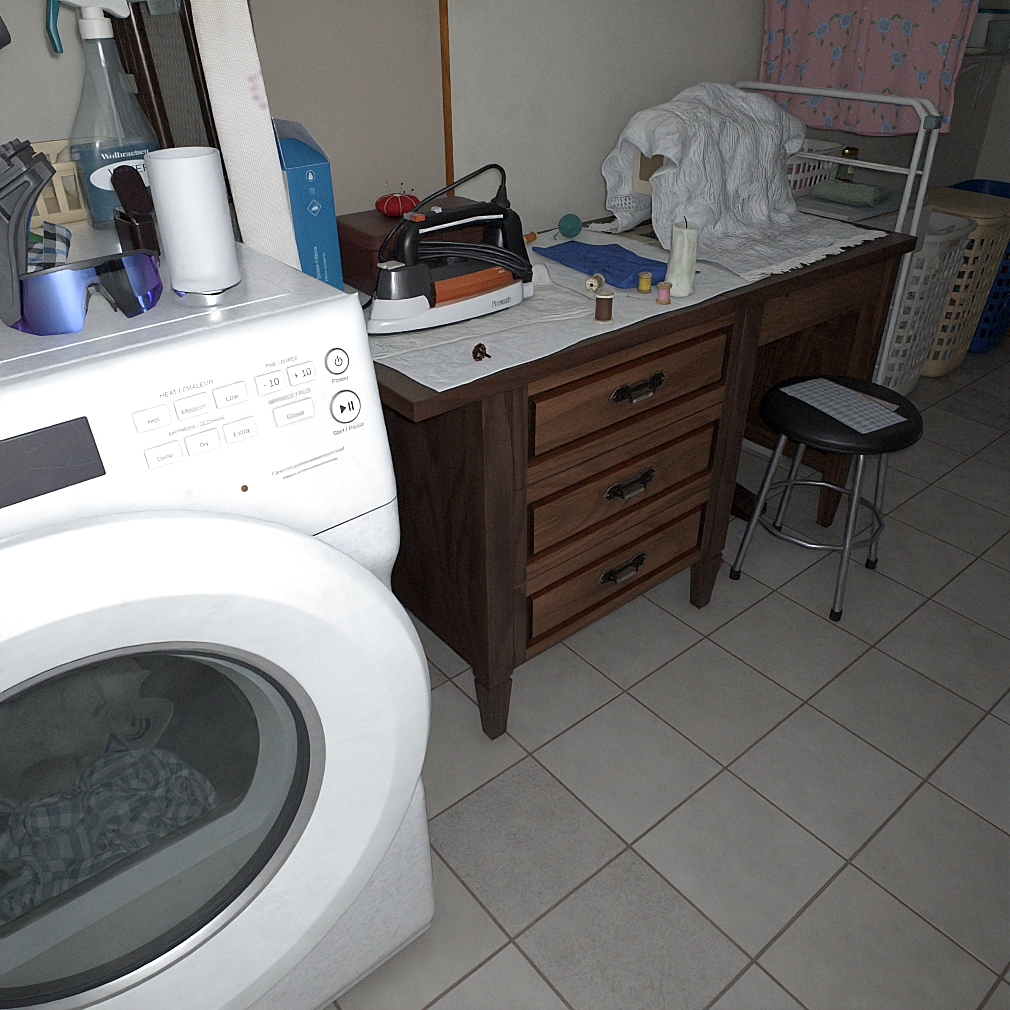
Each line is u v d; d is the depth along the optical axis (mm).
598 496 1411
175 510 626
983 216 2570
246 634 708
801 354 2009
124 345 631
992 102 3028
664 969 1169
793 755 1497
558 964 1177
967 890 1263
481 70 1612
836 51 1967
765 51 2041
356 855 909
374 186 1534
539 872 1303
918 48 1834
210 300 700
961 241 2514
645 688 1646
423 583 1517
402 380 1094
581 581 1486
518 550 1332
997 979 1146
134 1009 815
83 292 648
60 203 952
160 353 621
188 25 888
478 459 1202
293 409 692
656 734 1544
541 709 1600
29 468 575
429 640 1771
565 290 1387
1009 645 1739
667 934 1214
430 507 1389
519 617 1411
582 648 1746
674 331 1317
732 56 2043
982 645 1741
